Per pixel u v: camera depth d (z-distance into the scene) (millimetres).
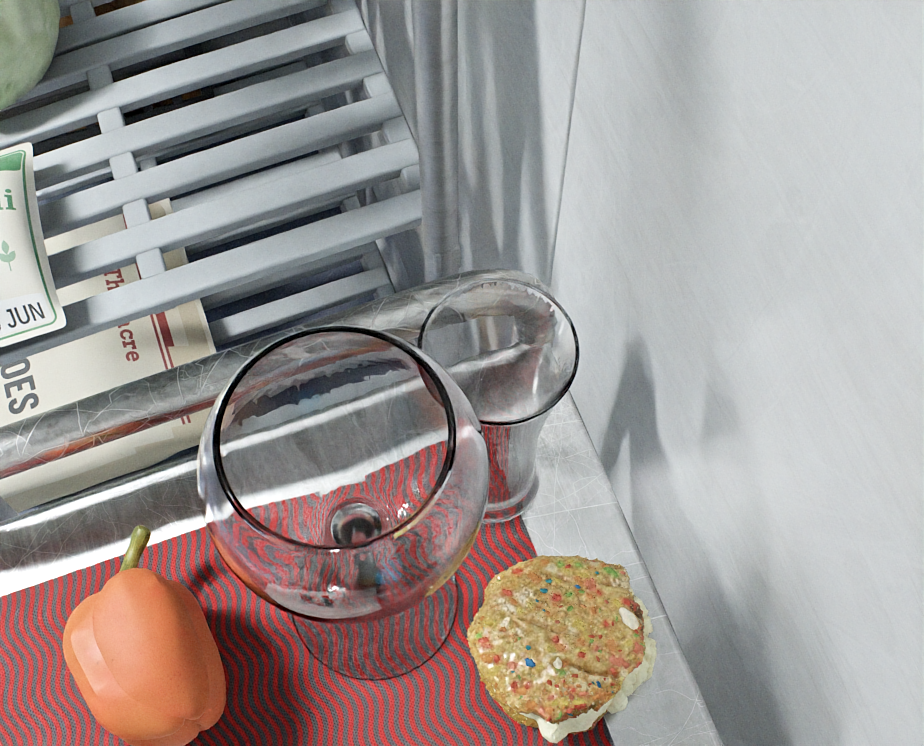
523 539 669
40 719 627
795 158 460
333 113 998
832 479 524
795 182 467
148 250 949
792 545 595
